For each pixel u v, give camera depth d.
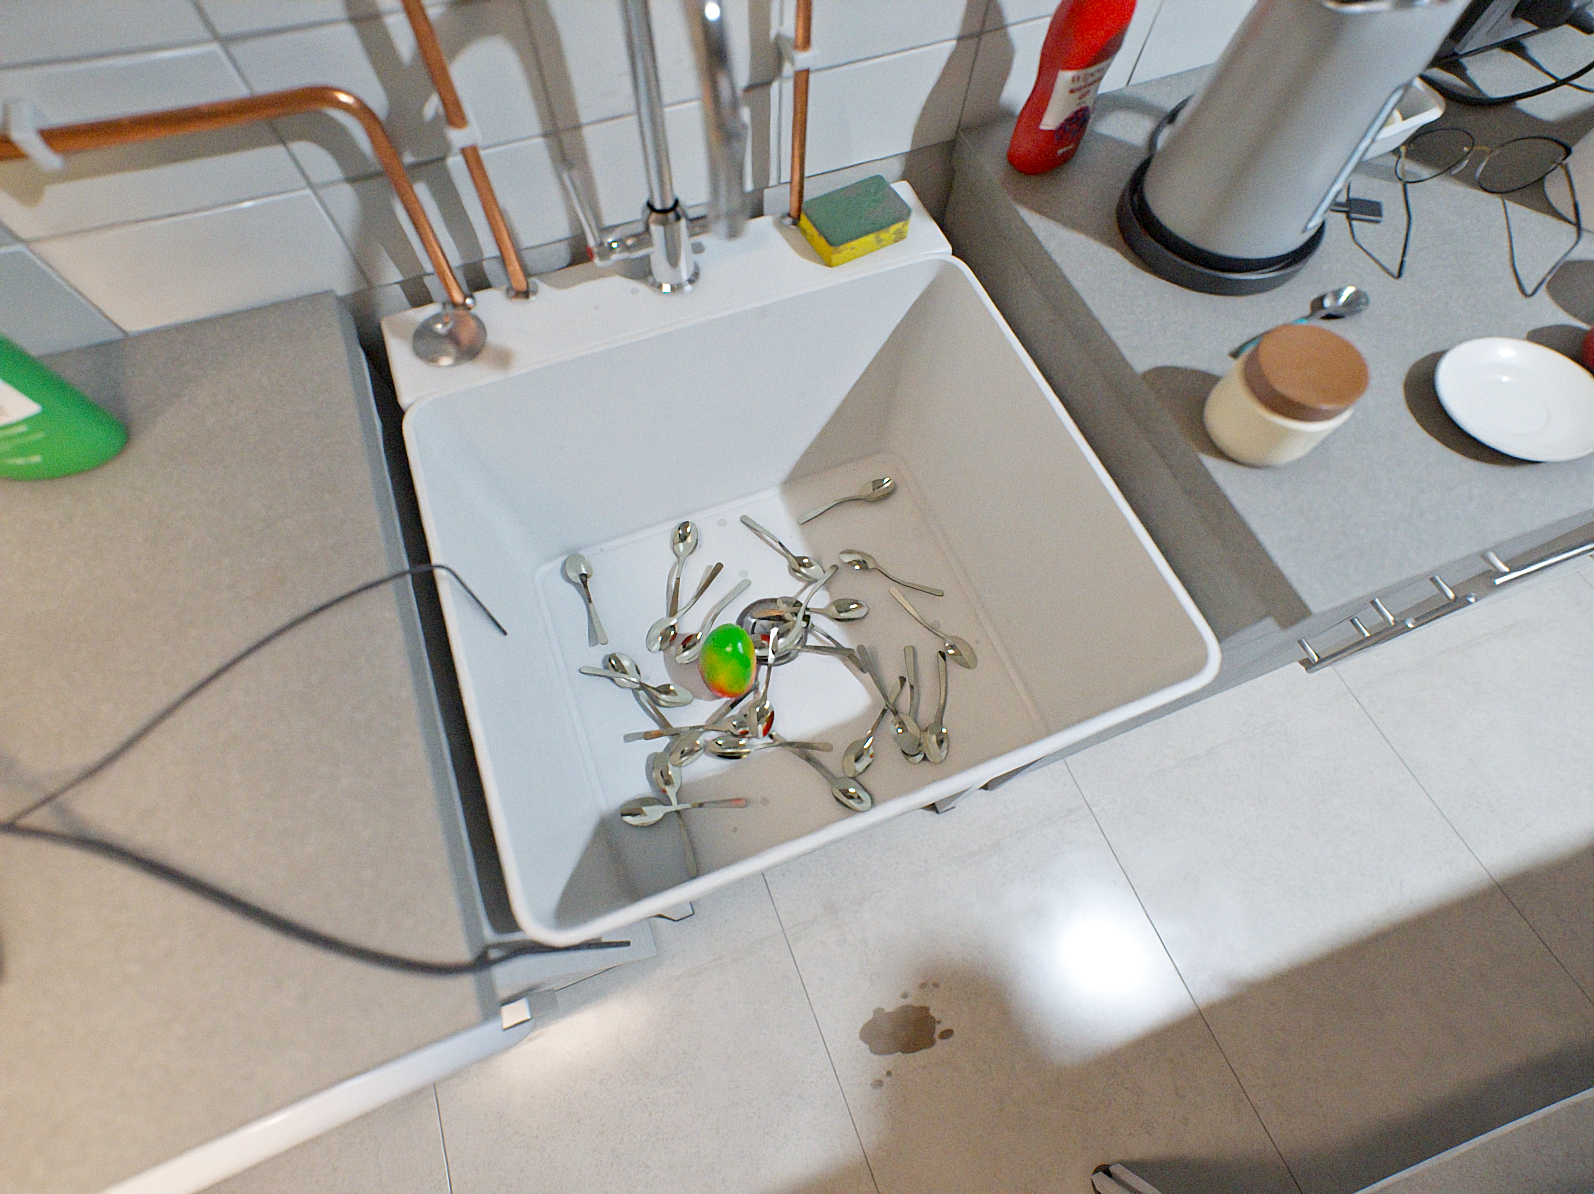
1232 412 0.586
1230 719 1.453
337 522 0.576
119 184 0.559
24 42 0.483
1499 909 1.324
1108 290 0.686
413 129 0.594
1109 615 0.699
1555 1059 1.237
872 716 0.880
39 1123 0.422
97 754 0.502
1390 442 0.622
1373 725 1.453
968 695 0.892
